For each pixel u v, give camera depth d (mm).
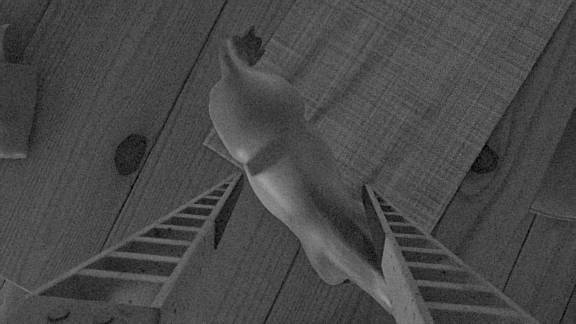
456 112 326
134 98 352
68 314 93
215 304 327
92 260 117
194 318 327
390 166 326
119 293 111
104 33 360
